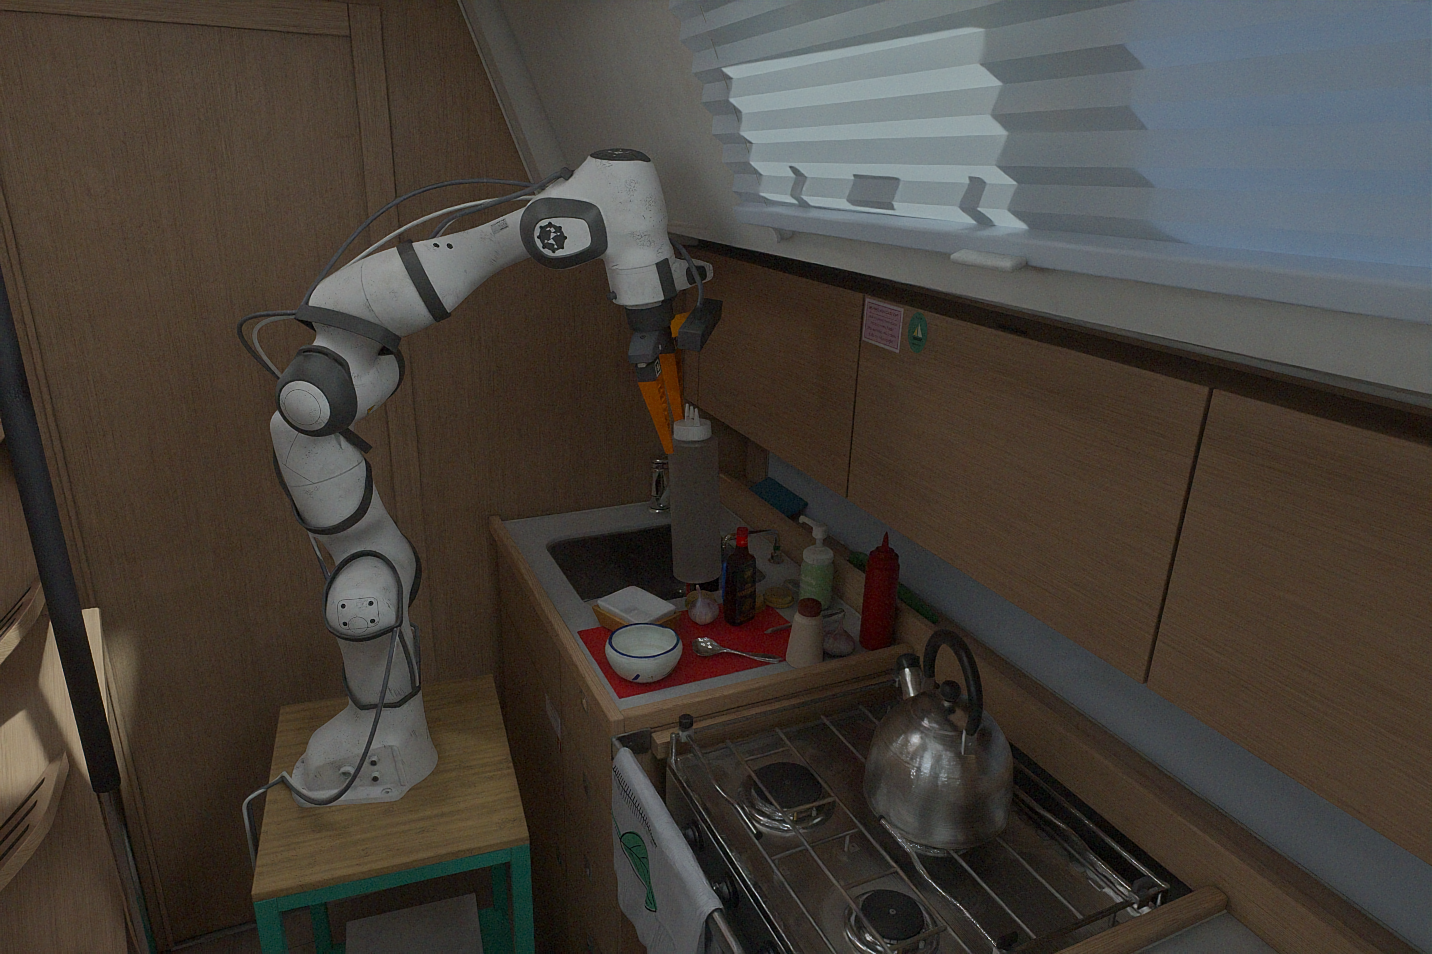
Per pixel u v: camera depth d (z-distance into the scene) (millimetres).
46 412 1573
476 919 1795
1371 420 802
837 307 1472
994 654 1481
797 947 1001
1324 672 823
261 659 1882
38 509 1271
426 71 1659
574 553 1973
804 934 1039
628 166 1059
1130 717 1254
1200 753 1159
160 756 1858
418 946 1730
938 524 1302
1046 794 1421
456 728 1613
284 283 1674
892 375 1359
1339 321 466
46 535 1286
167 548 1736
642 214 1080
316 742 1446
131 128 1503
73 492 1638
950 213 695
